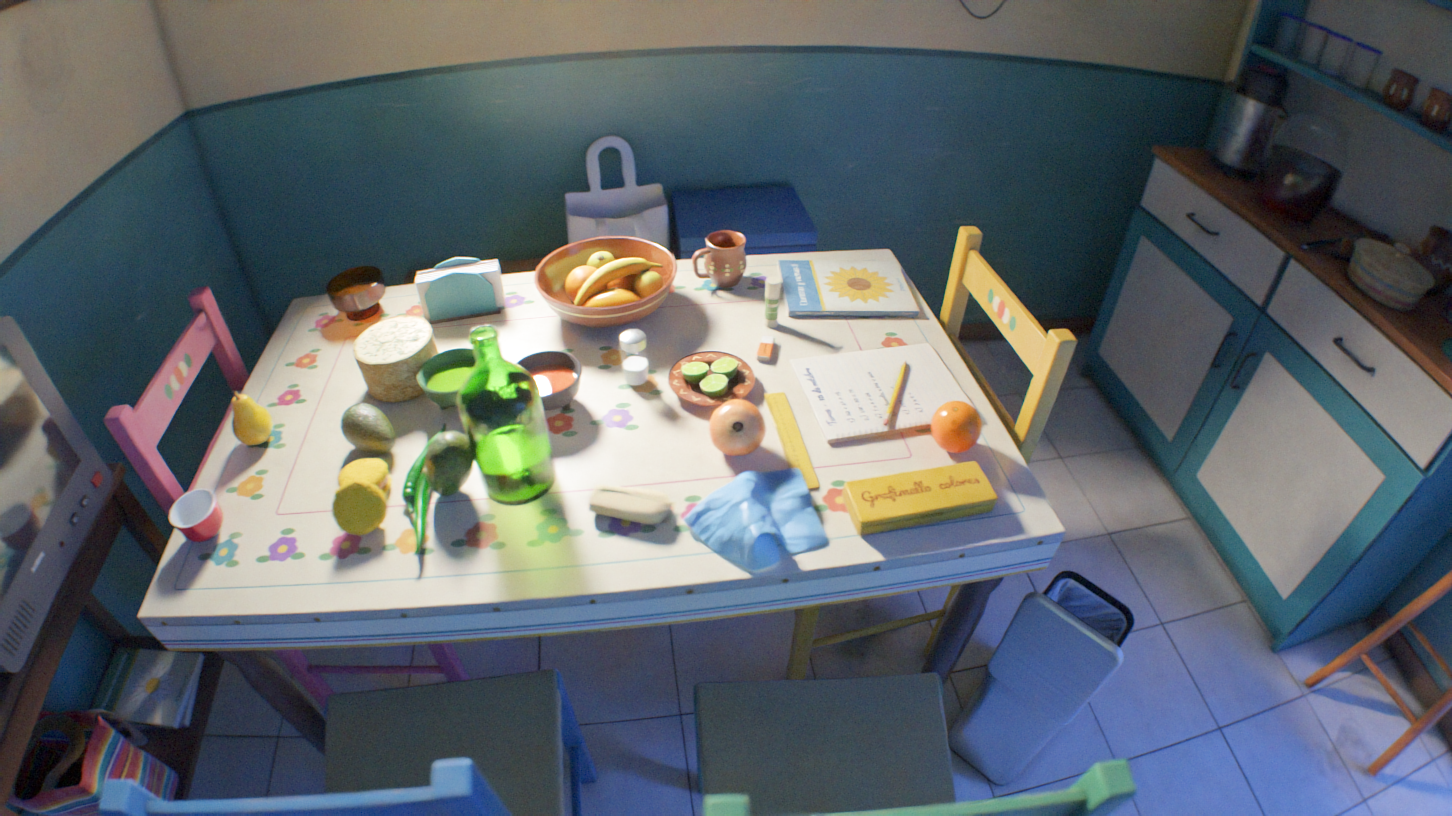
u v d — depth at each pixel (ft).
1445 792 3.895
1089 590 4.422
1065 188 7.226
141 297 4.702
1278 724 4.605
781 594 2.998
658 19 5.589
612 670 5.183
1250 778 4.304
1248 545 5.355
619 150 6.217
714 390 3.614
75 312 3.908
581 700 4.986
